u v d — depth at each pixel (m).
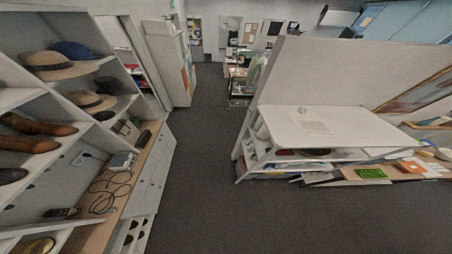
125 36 1.705
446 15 3.140
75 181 0.943
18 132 0.665
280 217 1.616
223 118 3.070
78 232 0.828
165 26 1.789
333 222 1.606
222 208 1.657
